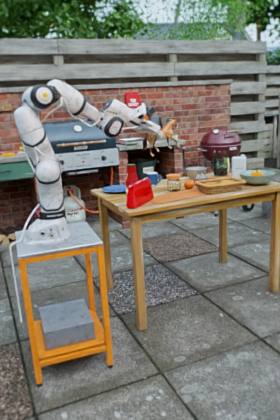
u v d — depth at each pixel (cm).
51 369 194.8
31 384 184.9
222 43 483.5
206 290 267.3
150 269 306.9
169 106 461.7
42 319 194.8
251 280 280.0
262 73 518.6
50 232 179.6
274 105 924.8
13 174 353.7
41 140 169.3
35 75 407.6
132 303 255.3
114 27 944.5
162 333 220.0
